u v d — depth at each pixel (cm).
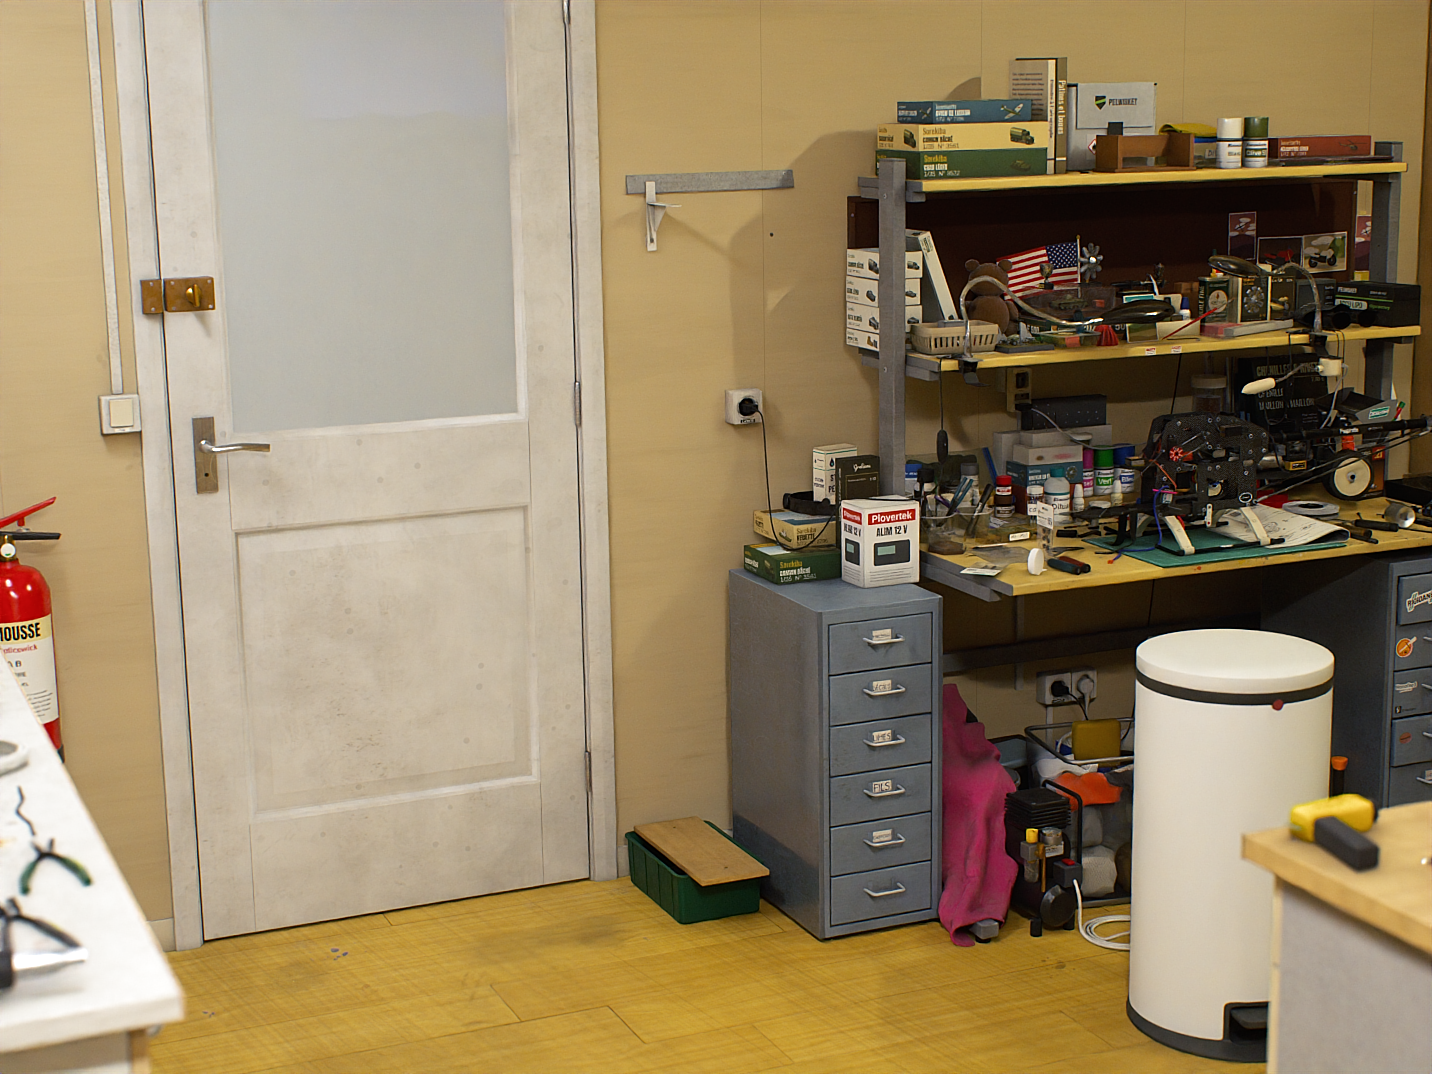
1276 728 393.4
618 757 492.5
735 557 495.2
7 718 319.1
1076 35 505.9
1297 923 255.9
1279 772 395.2
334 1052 410.6
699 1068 401.5
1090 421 519.8
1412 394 562.1
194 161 434.0
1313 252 541.3
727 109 475.6
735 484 492.0
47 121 421.8
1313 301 516.5
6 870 257.7
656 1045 411.3
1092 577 445.0
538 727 484.0
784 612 457.3
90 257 429.3
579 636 483.9
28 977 222.0
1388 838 258.0
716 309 482.8
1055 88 474.4
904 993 432.8
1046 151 472.3
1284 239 537.1
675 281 477.9
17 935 238.1
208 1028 421.8
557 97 460.6
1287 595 509.9
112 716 446.6
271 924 467.8
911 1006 426.6
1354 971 247.4
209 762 456.4
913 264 472.9
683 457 485.9
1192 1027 406.7
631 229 471.9
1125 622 539.8
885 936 461.2
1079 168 490.1
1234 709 392.6
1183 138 484.6
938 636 455.2
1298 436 475.7
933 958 449.4
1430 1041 237.0
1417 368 558.2
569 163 464.5
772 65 477.9
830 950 454.3
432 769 476.3
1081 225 514.2
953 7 492.5
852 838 455.5
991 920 456.6
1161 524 490.9
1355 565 487.3
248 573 453.6
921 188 455.7
